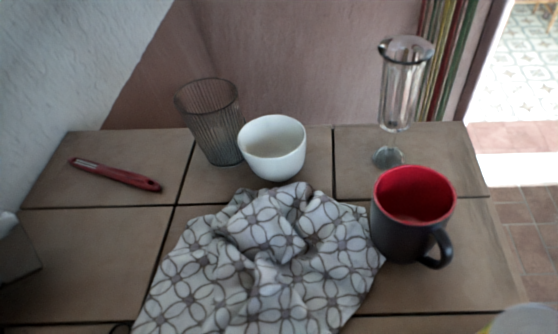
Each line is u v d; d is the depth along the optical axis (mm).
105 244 382
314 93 1210
